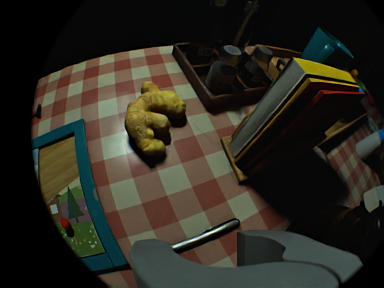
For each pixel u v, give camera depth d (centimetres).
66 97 20.9
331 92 13.1
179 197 20.8
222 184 23.7
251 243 10.0
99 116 22.2
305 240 7.1
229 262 17.9
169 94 24.6
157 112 23.9
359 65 232.6
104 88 24.9
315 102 13.1
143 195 19.3
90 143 19.6
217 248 18.6
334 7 179.4
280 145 20.8
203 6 205.7
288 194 26.2
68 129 18.0
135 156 21.5
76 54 114.0
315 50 34.3
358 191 32.7
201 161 24.6
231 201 22.8
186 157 24.1
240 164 25.2
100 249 12.4
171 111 24.5
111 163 19.6
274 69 40.9
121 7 144.8
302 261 5.1
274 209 24.0
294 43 258.3
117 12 147.7
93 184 16.4
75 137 18.0
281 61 36.3
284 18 288.9
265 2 214.3
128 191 18.8
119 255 13.1
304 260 5.0
